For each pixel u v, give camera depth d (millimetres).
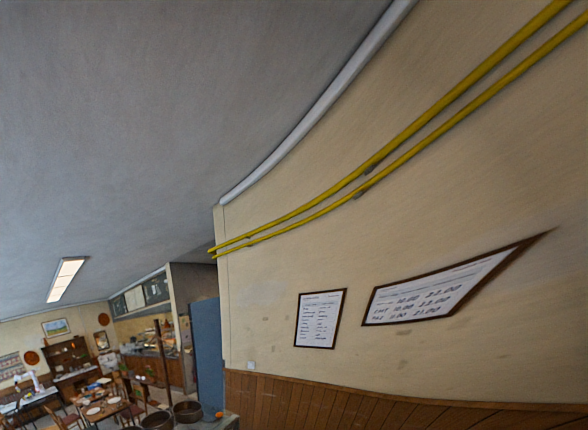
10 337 4340
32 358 4819
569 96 669
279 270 1327
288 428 1922
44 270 2104
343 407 1387
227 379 2328
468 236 761
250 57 695
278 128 910
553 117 679
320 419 1595
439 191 769
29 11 551
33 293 2906
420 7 755
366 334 1074
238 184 1195
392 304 928
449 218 771
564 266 711
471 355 838
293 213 1046
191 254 2790
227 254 1587
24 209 1037
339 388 1350
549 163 688
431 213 787
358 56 799
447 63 737
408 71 771
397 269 877
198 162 970
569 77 667
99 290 4139
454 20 729
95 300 5252
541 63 679
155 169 964
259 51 693
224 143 899
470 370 854
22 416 4665
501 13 698
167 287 3481
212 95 733
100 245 1848
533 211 708
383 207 847
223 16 620
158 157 896
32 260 1743
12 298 2788
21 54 588
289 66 751
